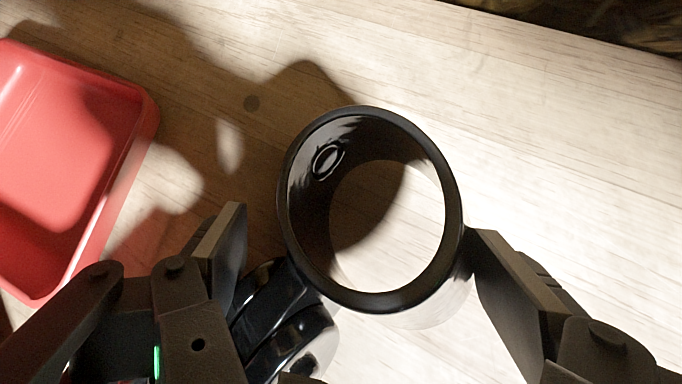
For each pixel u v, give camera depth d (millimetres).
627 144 139
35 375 57
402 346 122
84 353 74
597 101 148
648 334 112
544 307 71
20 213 167
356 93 169
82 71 174
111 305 77
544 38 166
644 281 119
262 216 150
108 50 210
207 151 168
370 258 136
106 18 224
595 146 141
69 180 171
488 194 139
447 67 168
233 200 155
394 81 169
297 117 169
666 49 201
